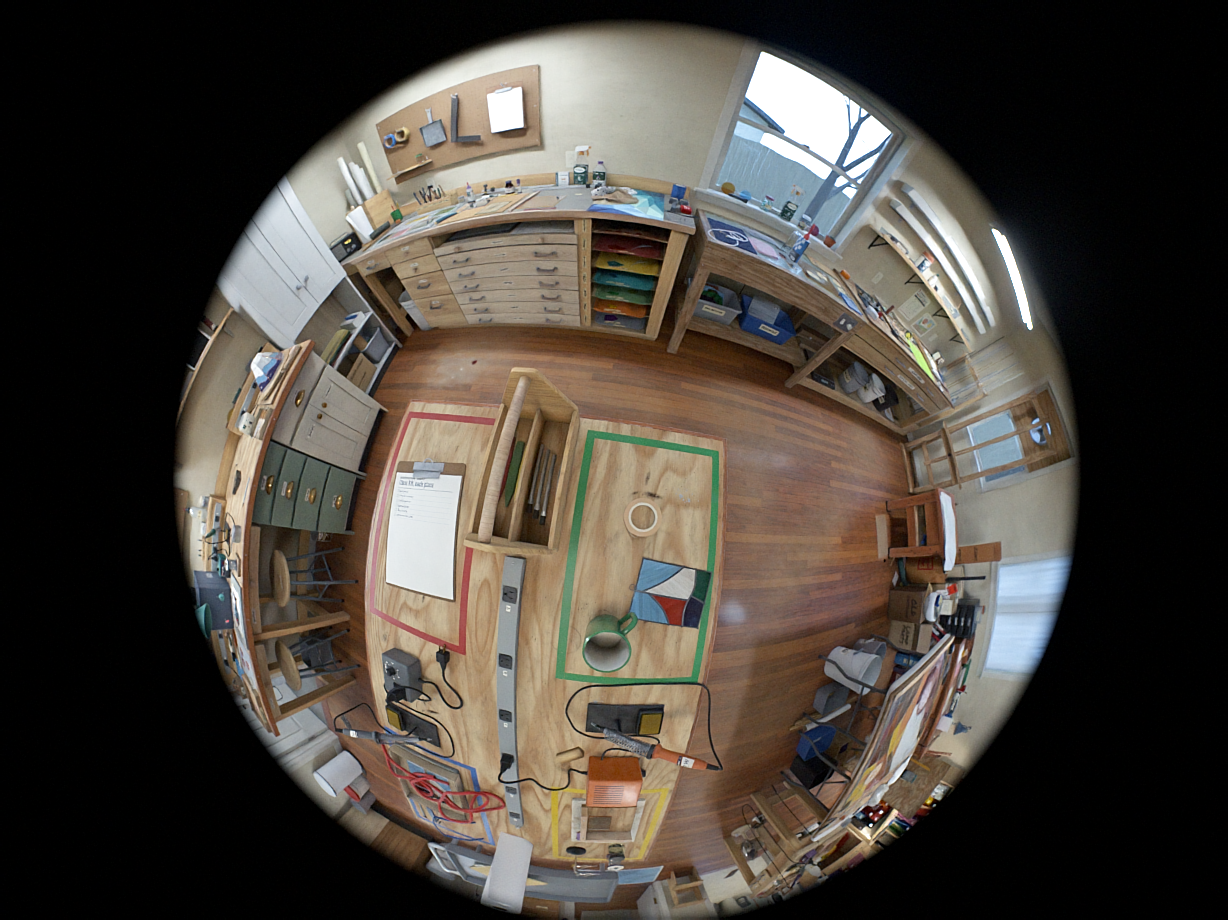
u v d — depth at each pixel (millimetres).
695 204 944
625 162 711
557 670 390
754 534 1323
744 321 1385
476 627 391
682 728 371
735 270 891
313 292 412
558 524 431
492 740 307
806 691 1055
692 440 557
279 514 417
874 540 1437
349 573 909
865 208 495
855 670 853
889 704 395
